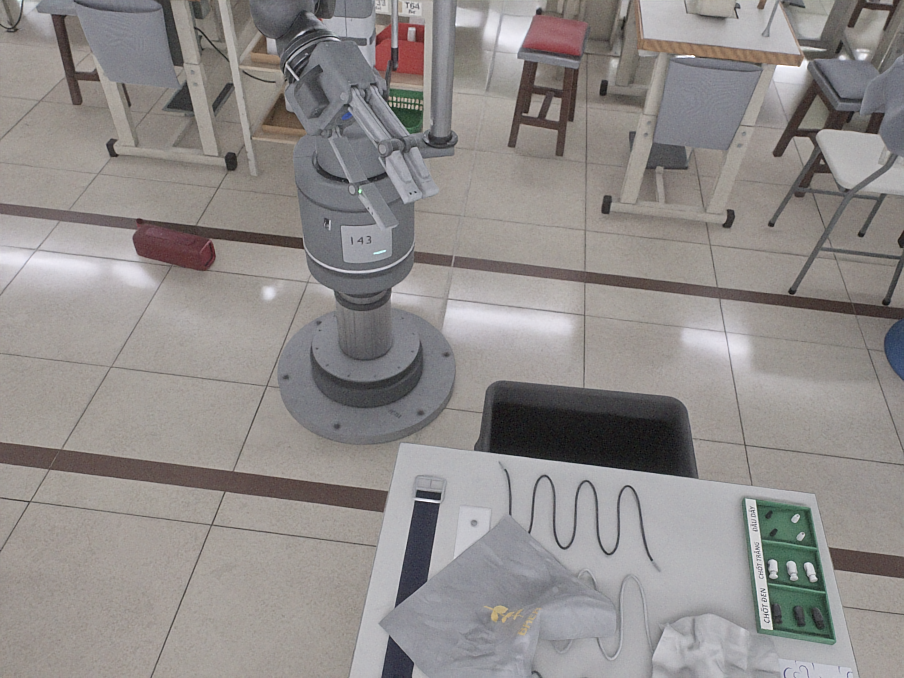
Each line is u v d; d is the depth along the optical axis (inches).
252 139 117.57
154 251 104.33
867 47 171.40
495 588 42.56
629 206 119.32
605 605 40.49
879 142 106.48
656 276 111.10
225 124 132.25
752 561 44.35
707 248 116.48
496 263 110.84
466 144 132.67
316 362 87.38
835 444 91.42
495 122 138.44
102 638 70.09
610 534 45.61
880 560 80.86
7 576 73.61
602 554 44.65
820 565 44.45
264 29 38.75
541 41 119.78
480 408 91.81
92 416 87.38
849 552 81.29
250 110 136.01
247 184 120.46
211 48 149.48
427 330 97.85
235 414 88.87
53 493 80.17
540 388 64.72
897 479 88.40
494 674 37.39
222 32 156.50
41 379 90.66
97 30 102.68
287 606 73.29
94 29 102.66
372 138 36.85
